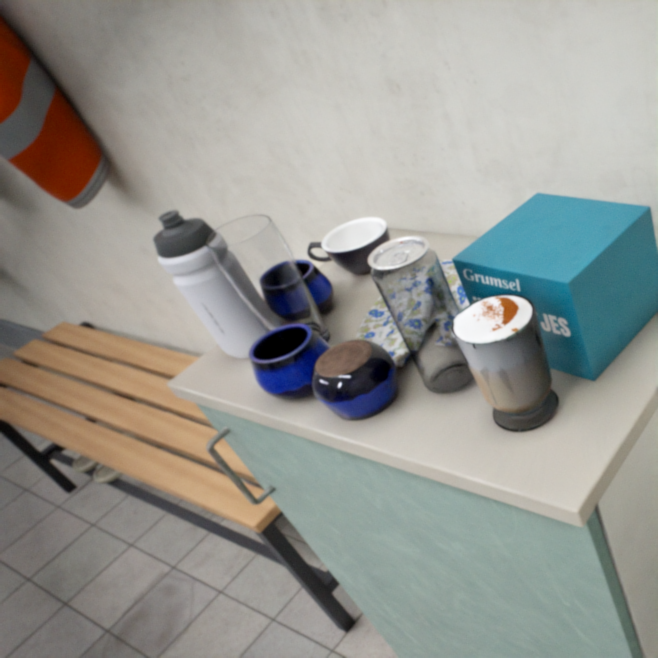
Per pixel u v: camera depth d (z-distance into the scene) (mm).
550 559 725
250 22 972
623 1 705
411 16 838
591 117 814
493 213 997
